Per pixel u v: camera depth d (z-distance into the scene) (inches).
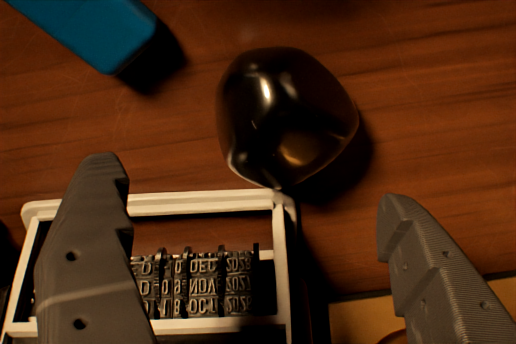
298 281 5.26
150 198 5.91
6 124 5.26
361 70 4.94
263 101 4.35
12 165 5.64
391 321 6.71
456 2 4.47
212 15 4.53
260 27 4.62
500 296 6.64
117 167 3.39
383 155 5.66
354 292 7.37
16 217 6.20
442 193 6.08
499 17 4.56
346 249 6.72
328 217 6.30
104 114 5.22
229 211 5.94
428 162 5.74
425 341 3.36
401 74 4.97
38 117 5.21
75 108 5.16
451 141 5.54
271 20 4.58
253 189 5.94
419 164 5.76
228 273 5.63
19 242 6.51
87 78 4.93
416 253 3.53
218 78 4.97
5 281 7.07
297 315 5.00
